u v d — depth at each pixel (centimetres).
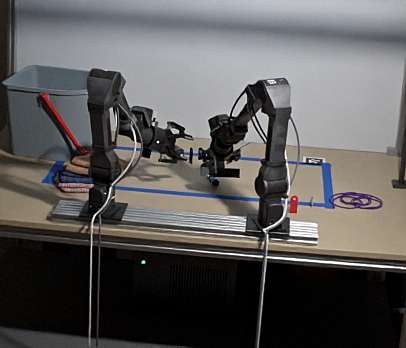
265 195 284.6
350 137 369.6
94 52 372.1
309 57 363.2
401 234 296.2
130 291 361.3
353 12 356.9
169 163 347.8
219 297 339.5
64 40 372.1
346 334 336.9
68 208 296.3
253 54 365.3
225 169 315.8
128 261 385.7
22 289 358.0
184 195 319.3
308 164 353.5
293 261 287.4
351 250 283.6
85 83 362.6
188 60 368.8
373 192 329.4
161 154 316.8
